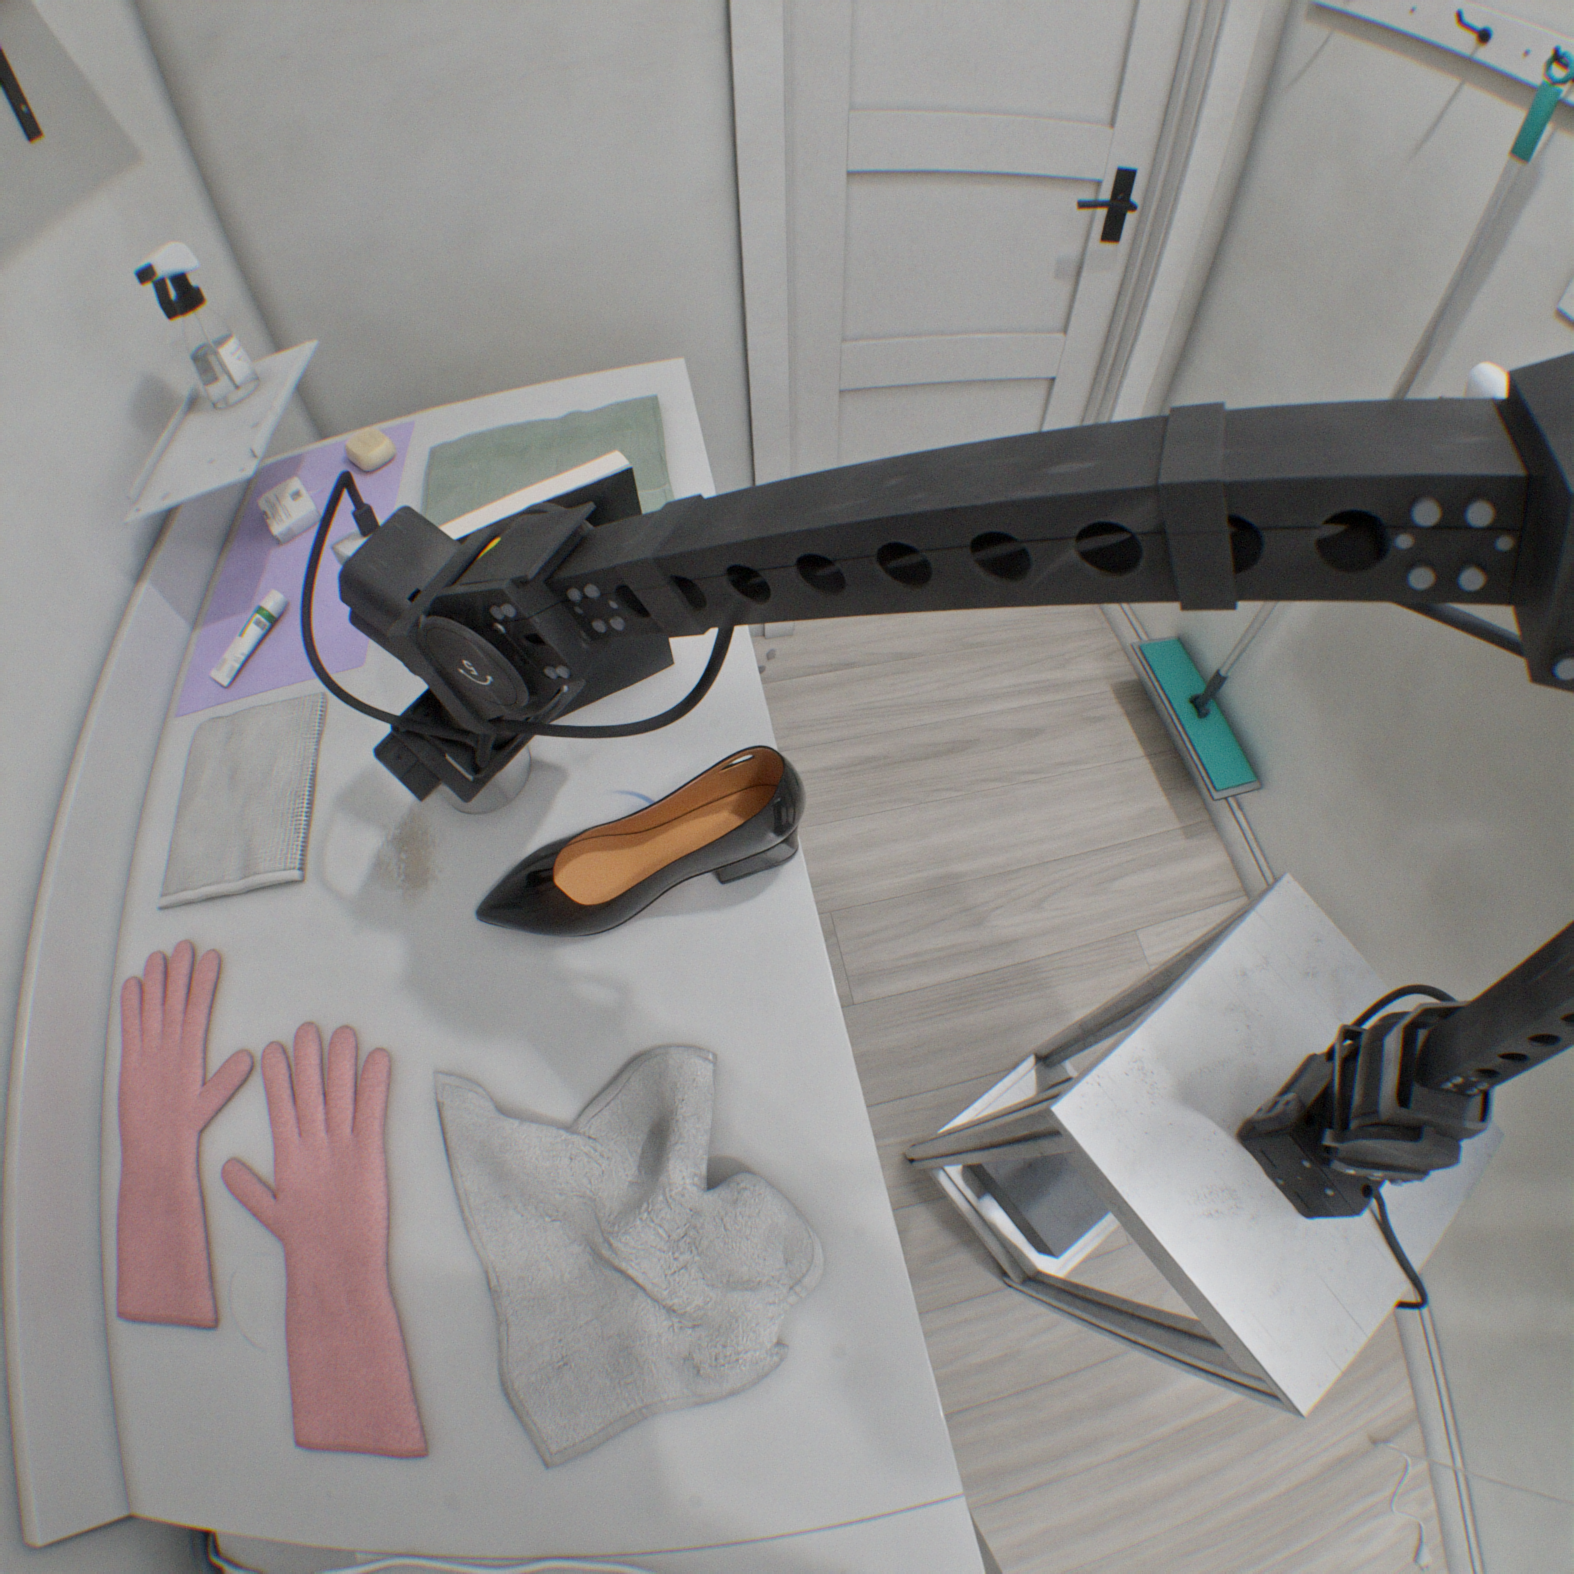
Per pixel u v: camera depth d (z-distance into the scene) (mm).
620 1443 348
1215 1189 450
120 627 568
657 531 239
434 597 303
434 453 800
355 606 334
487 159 781
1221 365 1195
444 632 278
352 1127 436
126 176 493
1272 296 1006
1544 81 393
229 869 529
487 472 775
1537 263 532
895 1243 416
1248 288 1053
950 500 170
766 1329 360
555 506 303
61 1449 244
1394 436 115
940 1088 1297
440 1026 482
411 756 441
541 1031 483
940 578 188
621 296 1024
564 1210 414
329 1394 338
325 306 883
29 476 433
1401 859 1032
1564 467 83
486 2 592
